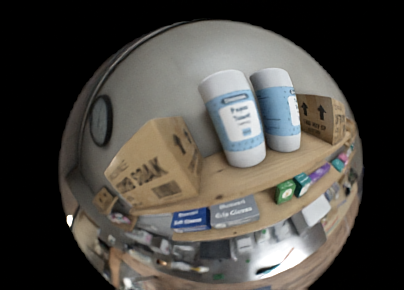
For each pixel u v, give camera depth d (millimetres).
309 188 311
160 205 227
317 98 83
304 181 277
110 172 162
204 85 127
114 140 298
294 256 326
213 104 149
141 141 129
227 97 129
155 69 155
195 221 405
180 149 188
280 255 422
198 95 243
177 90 227
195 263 770
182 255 891
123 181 180
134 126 281
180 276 508
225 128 173
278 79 91
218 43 99
